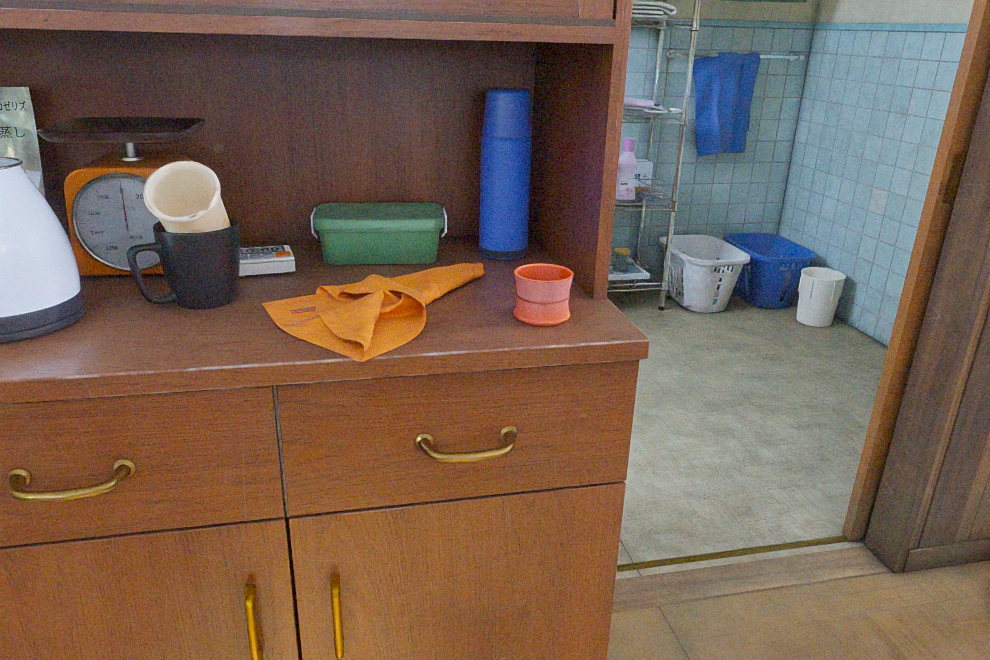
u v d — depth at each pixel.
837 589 1.800
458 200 1.244
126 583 0.848
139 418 0.778
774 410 2.646
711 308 3.536
